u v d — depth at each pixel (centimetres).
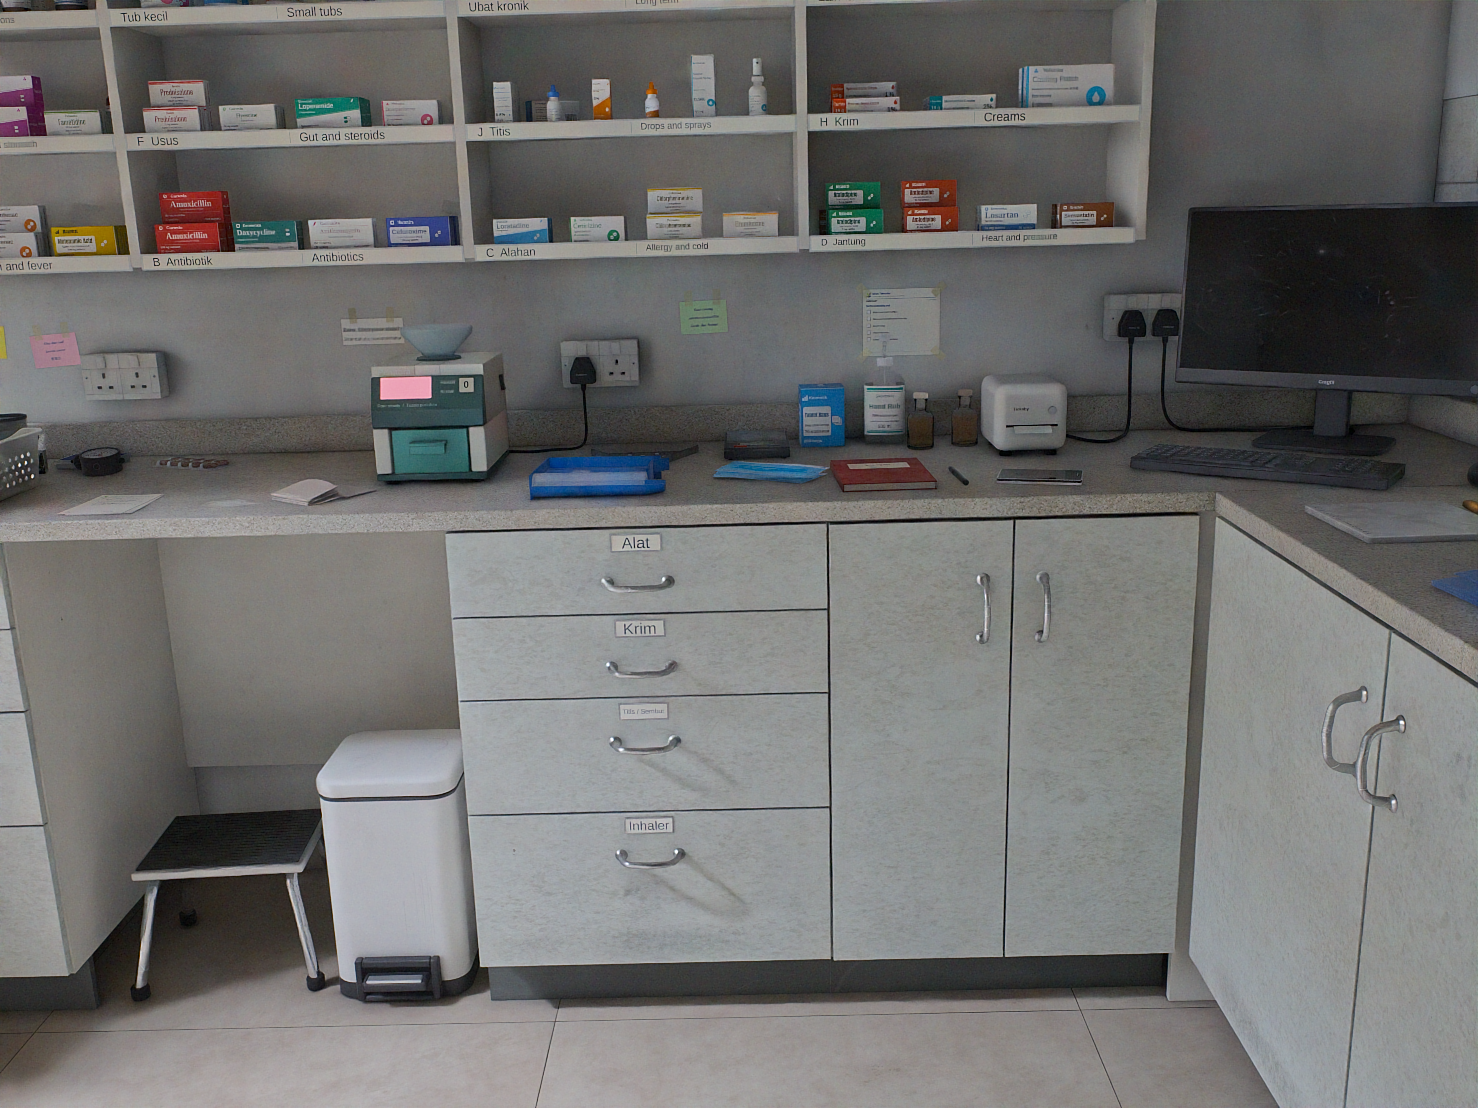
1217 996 219.5
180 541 275.4
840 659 221.3
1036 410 243.7
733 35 253.3
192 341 268.6
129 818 260.4
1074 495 214.3
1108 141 257.3
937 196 244.3
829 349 268.5
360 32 253.4
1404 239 234.3
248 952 263.2
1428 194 260.6
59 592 236.2
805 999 242.6
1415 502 198.2
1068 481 221.3
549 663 221.7
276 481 243.3
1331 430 251.0
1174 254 263.6
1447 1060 146.3
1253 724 200.7
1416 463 230.9
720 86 255.5
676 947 234.4
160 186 252.0
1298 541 182.4
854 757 225.6
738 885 231.5
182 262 243.0
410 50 254.2
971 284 265.2
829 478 232.2
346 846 238.9
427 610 278.8
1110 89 236.9
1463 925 142.2
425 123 238.6
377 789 235.9
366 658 281.5
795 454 255.2
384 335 268.0
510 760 226.0
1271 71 255.2
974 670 221.7
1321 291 242.9
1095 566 217.3
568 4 232.0
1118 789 226.8
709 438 271.1
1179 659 221.1
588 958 235.0
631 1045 230.7
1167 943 233.9
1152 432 267.8
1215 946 219.9
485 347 268.6
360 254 242.5
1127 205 245.7
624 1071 223.8
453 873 241.6
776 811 228.0
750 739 224.9
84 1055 232.2
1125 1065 221.7
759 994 244.3
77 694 241.6
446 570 276.7
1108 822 228.3
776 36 253.3
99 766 249.0
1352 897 168.7
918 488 221.3
